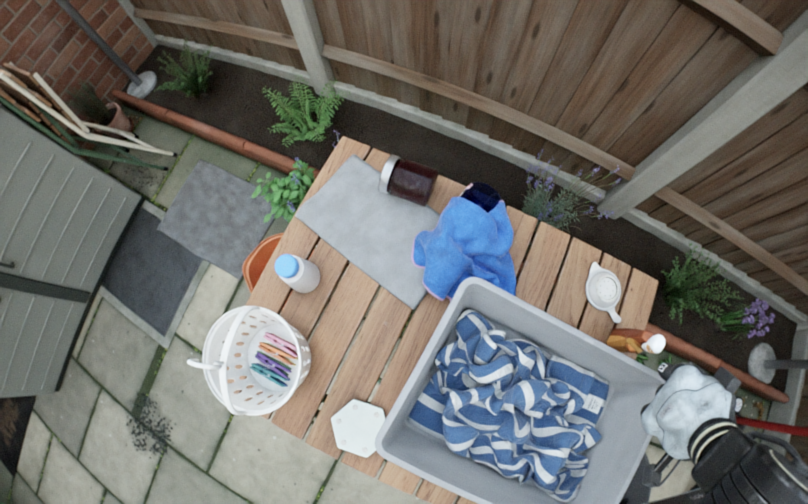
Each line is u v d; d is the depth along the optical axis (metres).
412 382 0.481
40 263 0.995
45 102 0.784
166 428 1.225
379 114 1.460
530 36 0.822
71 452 1.173
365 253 0.658
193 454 1.202
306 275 0.586
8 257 0.846
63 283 1.135
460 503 0.548
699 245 1.246
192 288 1.373
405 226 0.670
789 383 1.139
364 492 1.179
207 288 1.373
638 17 0.614
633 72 0.754
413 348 0.618
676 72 0.687
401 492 1.179
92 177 1.117
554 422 0.565
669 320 1.241
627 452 0.469
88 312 1.337
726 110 0.635
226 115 1.486
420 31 0.979
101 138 1.076
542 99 1.024
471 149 1.415
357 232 0.668
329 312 0.634
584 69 0.843
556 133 1.117
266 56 1.447
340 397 0.597
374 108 1.468
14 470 1.107
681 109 0.771
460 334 0.612
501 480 0.524
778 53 0.447
